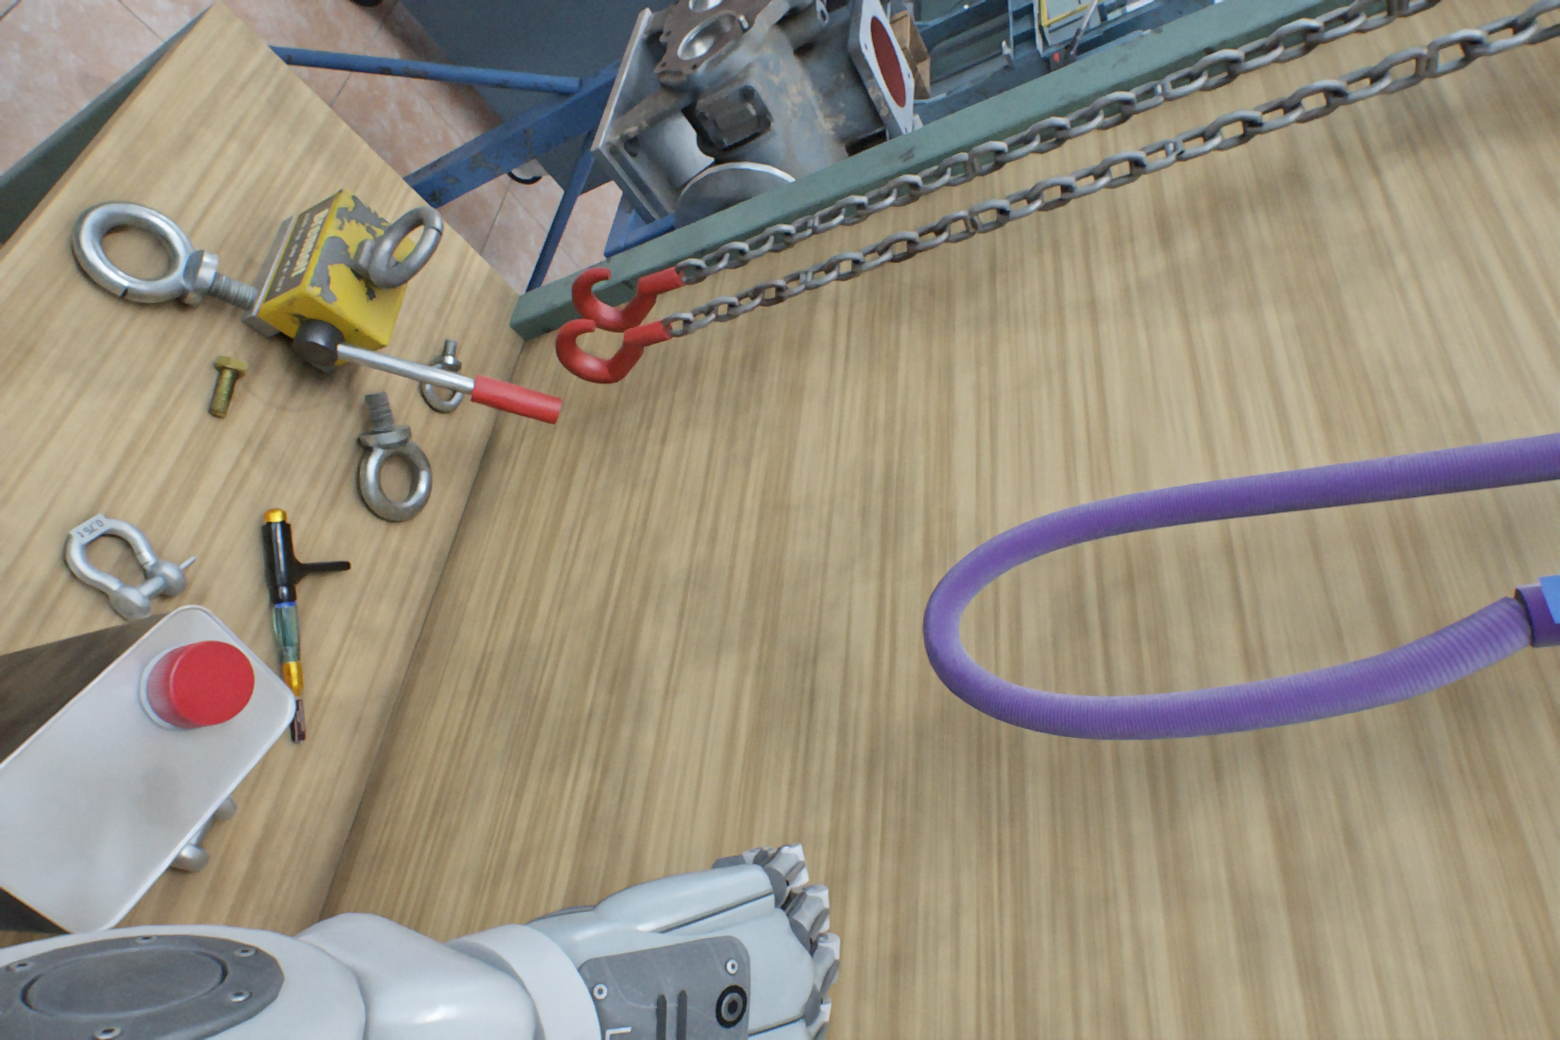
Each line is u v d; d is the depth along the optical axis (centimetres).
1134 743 37.4
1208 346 45.5
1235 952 31.9
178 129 58.3
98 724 32.0
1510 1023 27.5
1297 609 36.8
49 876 30.0
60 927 30.2
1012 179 60.0
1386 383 39.8
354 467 65.0
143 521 52.2
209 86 60.7
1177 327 47.1
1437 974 28.9
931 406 53.0
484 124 212.2
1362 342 41.4
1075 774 37.9
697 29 110.4
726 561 55.0
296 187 65.1
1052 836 37.1
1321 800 33.0
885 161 64.7
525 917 48.7
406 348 71.0
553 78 151.5
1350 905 31.0
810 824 43.0
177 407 55.0
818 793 43.6
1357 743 33.3
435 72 152.1
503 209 212.4
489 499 72.2
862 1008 37.4
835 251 65.9
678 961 18.5
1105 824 36.3
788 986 20.1
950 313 56.3
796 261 67.7
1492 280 39.8
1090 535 37.7
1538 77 43.9
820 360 60.3
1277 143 50.1
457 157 166.1
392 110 188.3
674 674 52.4
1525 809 29.9
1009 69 393.1
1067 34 464.4
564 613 60.2
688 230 73.9
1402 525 36.5
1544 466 30.1
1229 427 42.6
